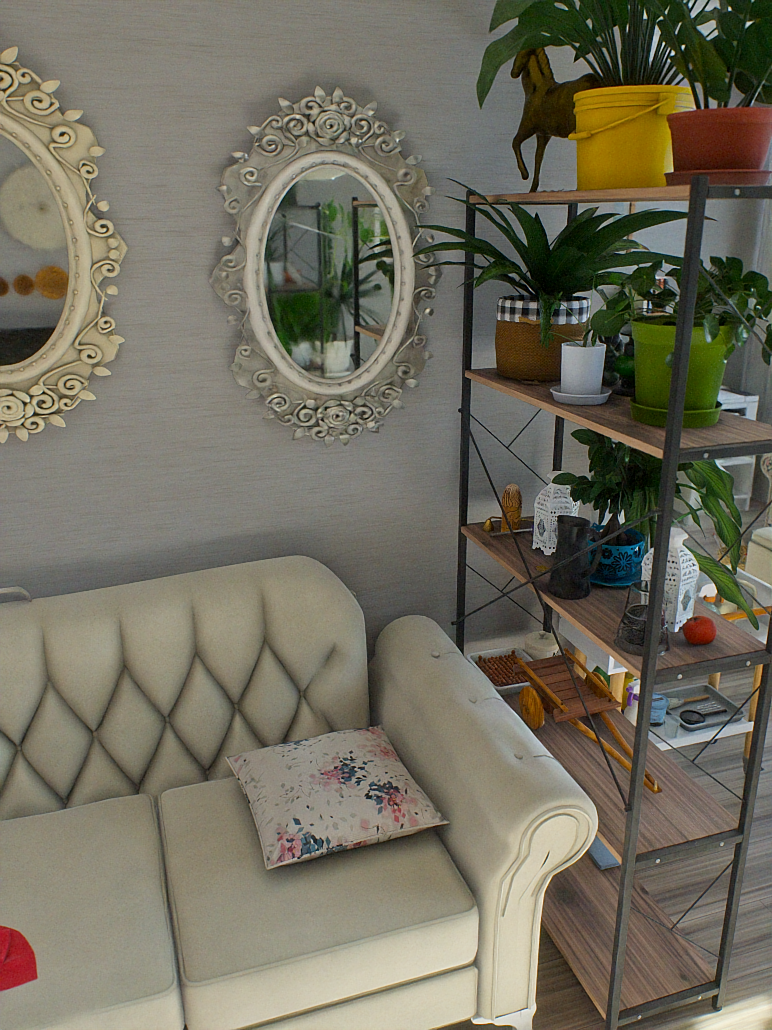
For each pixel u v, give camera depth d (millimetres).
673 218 1862
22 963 1632
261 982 1641
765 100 1561
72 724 2116
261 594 2226
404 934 1729
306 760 2046
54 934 1701
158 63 1945
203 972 1627
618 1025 1936
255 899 1780
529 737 1974
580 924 2188
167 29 1930
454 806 1952
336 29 2039
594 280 1924
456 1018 1866
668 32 1474
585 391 1876
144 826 2010
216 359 2185
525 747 1931
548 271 2068
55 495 2162
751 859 2511
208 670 2222
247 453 2285
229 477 2290
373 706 2463
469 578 2623
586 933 2161
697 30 1274
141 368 2134
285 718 2276
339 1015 1755
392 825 1897
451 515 2537
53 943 1680
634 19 1725
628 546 2017
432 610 2617
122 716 2140
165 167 2014
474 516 2563
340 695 2308
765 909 2331
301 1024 1731
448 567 2588
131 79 1938
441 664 2271
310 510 2392
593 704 2198
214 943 1684
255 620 2202
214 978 1618
